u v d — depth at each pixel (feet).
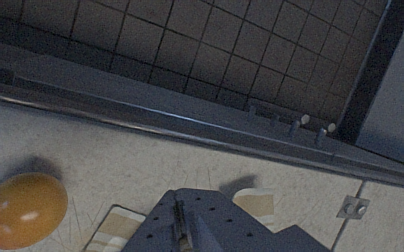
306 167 0.986
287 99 4.616
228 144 0.884
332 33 4.572
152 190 0.768
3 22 2.950
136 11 3.399
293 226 0.229
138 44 3.518
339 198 1.078
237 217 0.303
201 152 0.791
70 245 0.726
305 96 4.738
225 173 0.842
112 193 0.728
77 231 0.722
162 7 3.496
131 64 3.556
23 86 1.080
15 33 3.025
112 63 3.470
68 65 2.291
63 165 0.662
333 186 1.044
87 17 3.225
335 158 1.850
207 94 4.061
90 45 3.333
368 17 4.757
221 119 1.791
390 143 4.346
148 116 1.299
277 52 4.292
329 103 4.986
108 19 3.312
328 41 4.589
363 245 1.237
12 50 2.109
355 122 4.907
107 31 3.345
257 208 0.809
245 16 3.938
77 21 3.200
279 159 0.976
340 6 4.479
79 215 0.712
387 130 4.430
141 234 0.299
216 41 3.882
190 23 3.680
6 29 2.977
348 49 4.795
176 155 0.765
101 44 3.361
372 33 4.894
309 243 0.210
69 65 2.324
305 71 4.590
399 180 1.308
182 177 0.792
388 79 4.598
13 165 0.622
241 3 3.858
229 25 3.885
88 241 0.742
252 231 0.275
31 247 0.690
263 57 4.227
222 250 0.256
